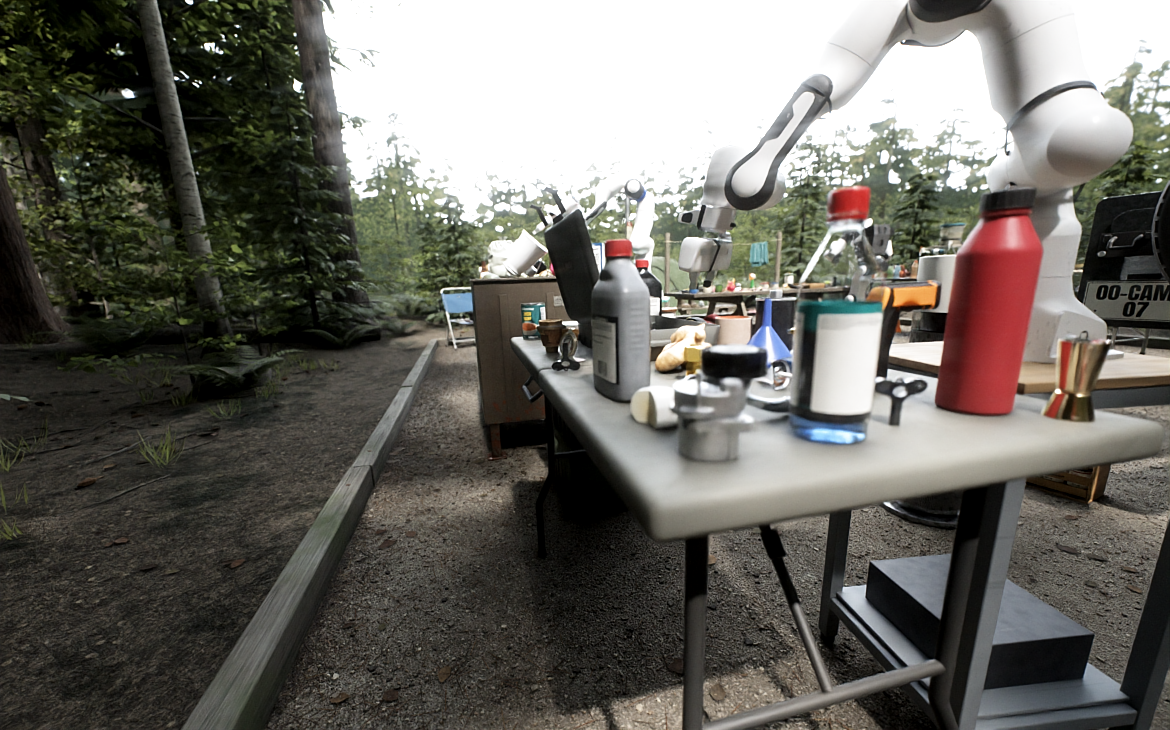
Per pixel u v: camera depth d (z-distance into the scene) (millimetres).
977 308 514
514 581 1437
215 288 5332
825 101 845
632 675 1081
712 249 1101
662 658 1126
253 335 6651
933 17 738
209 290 5276
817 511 395
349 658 1161
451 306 6757
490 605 1334
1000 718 804
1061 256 744
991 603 719
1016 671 838
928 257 1572
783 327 936
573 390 728
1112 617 1205
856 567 1446
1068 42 689
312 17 7792
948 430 488
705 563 501
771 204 1000
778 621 1232
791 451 446
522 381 2389
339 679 1099
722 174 1015
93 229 3356
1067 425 490
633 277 620
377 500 2021
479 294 2243
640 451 460
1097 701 814
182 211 5072
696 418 408
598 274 881
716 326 969
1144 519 1653
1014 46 716
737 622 1234
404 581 1457
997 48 737
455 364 5446
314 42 7859
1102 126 642
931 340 1587
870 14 800
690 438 431
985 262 502
